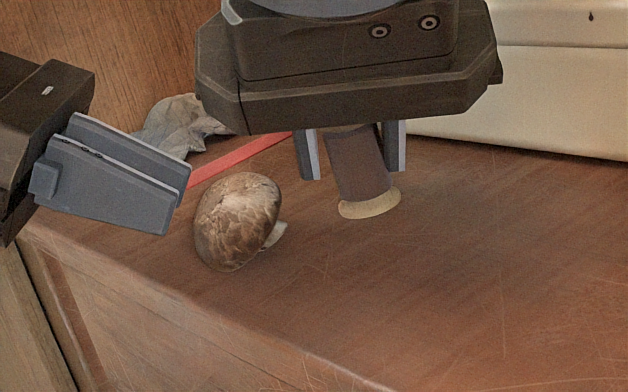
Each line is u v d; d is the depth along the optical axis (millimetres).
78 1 686
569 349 292
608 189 392
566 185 409
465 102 377
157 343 509
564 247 356
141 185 406
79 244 515
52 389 759
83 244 513
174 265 448
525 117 435
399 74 364
